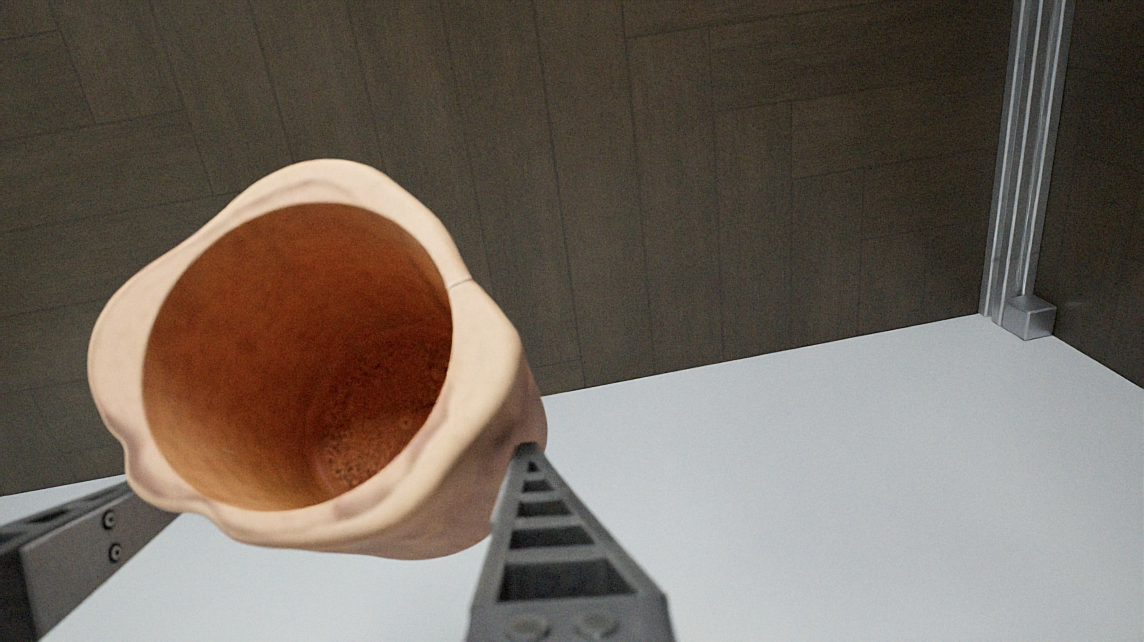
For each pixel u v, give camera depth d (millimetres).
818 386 585
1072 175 555
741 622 391
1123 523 414
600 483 513
